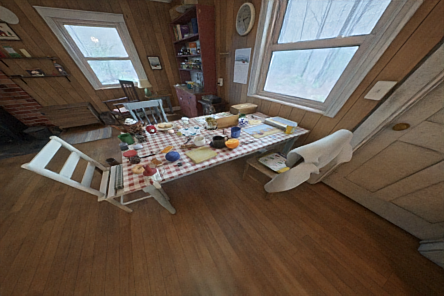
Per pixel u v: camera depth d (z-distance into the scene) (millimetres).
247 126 1297
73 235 1091
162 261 942
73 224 1165
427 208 934
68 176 785
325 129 1136
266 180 1558
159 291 820
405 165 932
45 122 2687
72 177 1639
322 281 847
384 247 995
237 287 830
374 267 901
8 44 1943
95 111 2830
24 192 1458
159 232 1102
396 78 727
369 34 778
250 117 1497
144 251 993
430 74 636
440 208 884
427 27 599
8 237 1085
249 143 1035
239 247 1006
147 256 967
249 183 1524
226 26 1541
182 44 2508
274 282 846
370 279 852
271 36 1260
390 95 772
